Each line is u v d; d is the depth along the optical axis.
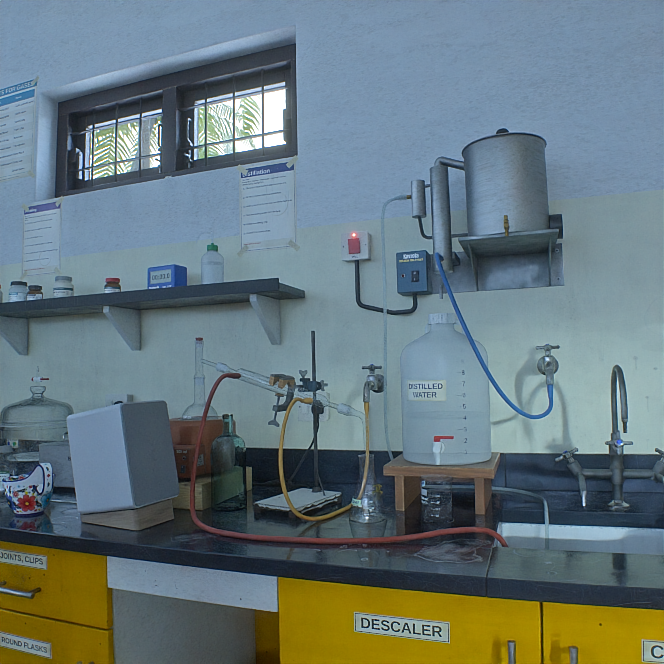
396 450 1.689
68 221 2.164
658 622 0.834
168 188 2.016
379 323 1.729
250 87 2.108
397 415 1.694
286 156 1.978
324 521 1.279
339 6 1.835
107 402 1.993
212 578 1.092
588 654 0.864
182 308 1.966
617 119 1.534
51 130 2.321
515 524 1.329
